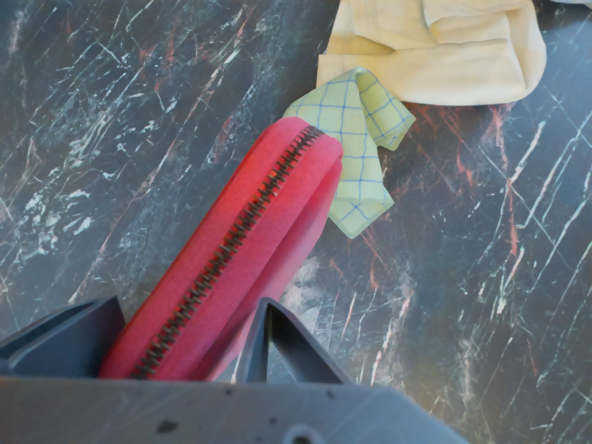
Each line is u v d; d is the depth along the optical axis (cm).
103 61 31.2
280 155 10.5
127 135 29.9
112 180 29.3
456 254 27.3
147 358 9.6
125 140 29.9
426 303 26.8
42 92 30.9
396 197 28.2
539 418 25.2
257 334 8.8
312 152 10.5
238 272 10.0
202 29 31.3
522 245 27.2
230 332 10.4
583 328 26.1
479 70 27.3
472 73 27.4
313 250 27.8
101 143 29.9
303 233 11.2
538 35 28.3
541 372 25.7
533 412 25.3
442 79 27.9
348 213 27.9
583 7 30.3
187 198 28.8
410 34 28.8
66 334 9.2
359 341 26.6
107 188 29.2
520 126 28.8
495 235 27.4
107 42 31.5
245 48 30.8
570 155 28.2
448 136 28.9
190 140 29.6
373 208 27.5
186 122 29.9
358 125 26.4
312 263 27.6
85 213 29.0
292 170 10.4
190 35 31.2
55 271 28.3
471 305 26.7
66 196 29.3
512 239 27.3
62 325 9.2
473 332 26.4
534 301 26.5
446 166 28.5
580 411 25.2
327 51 29.8
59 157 29.9
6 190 29.6
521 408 25.4
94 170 29.5
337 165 11.0
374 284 27.2
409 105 29.4
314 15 31.1
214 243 10.1
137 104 30.4
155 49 31.2
